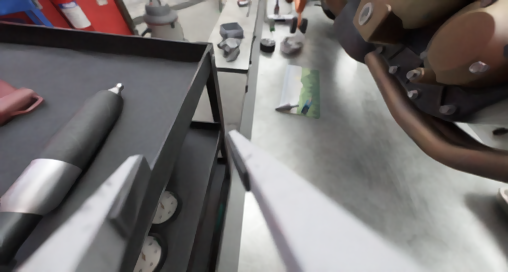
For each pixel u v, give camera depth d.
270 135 0.456
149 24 1.682
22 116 0.231
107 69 0.303
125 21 1.964
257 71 0.628
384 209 0.361
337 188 0.381
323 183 0.386
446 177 0.417
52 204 0.154
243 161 0.060
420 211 0.363
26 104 0.234
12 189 0.142
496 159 0.184
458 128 0.268
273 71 0.633
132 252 0.144
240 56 0.679
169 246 0.350
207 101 1.555
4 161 0.193
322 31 0.873
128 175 0.059
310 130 0.476
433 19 0.244
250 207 0.345
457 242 0.333
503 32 0.152
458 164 0.216
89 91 0.268
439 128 0.282
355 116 0.521
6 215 0.135
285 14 0.975
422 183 0.403
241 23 0.865
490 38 0.158
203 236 0.569
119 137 0.222
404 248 0.320
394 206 0.366
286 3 1.087
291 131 0.469
